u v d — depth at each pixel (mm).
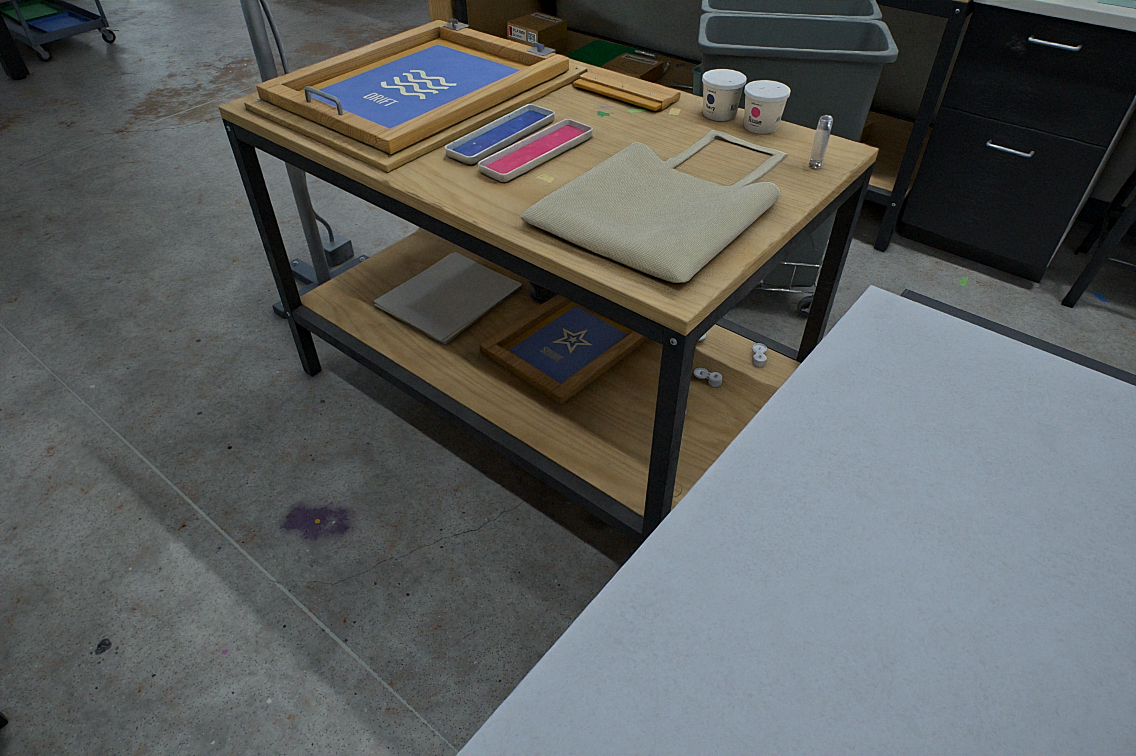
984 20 2269
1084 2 2116
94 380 2321
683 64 3602
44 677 1624
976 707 751
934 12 2280
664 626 819
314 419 2189
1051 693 761
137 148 3492
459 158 1534
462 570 1811
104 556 1849
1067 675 775
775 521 920
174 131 3623
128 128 3652
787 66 1971
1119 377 1108
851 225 1668
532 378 1888
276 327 2506
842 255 1722
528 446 1757
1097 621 819
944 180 2593
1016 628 813
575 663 789
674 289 1215
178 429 2164
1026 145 2375
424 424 2171
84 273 2747
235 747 1513
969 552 885
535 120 1666
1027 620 820
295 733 1532
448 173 1510
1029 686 766
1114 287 2631
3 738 1530
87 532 1902
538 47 1846
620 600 842
